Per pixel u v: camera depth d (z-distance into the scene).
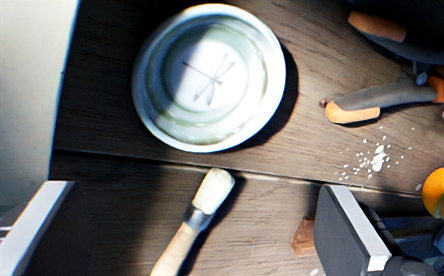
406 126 0.403
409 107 0.382
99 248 0.242
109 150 0.204
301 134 0.308
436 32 0.328
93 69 0.169
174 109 0.209
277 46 0.213
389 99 0.318
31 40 0.102
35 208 0.060
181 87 0.204
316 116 0.306
